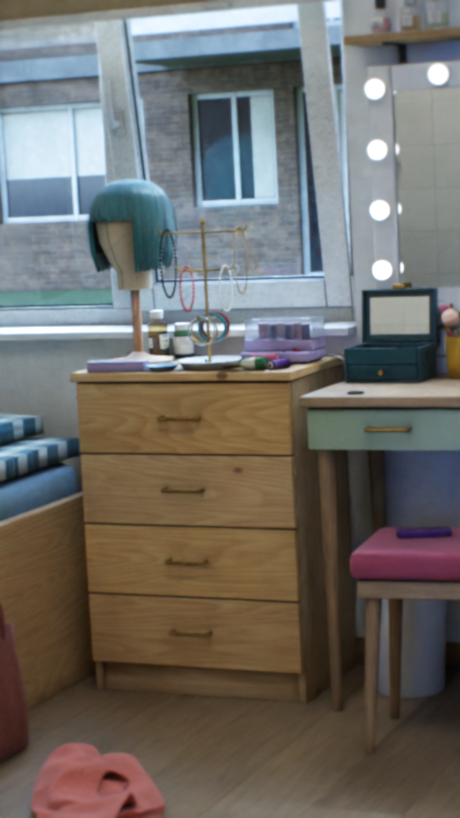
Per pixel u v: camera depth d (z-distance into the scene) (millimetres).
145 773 3845
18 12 4810
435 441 4149
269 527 4400
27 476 4640
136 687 4632
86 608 4782
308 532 4452
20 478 4610
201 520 4467
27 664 4503
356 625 4779
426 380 4439
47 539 4593
